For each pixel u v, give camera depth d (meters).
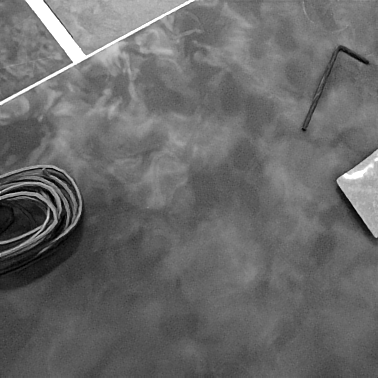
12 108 0.433
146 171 0.460
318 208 0.514
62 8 1.256
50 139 0.437
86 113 0.455
